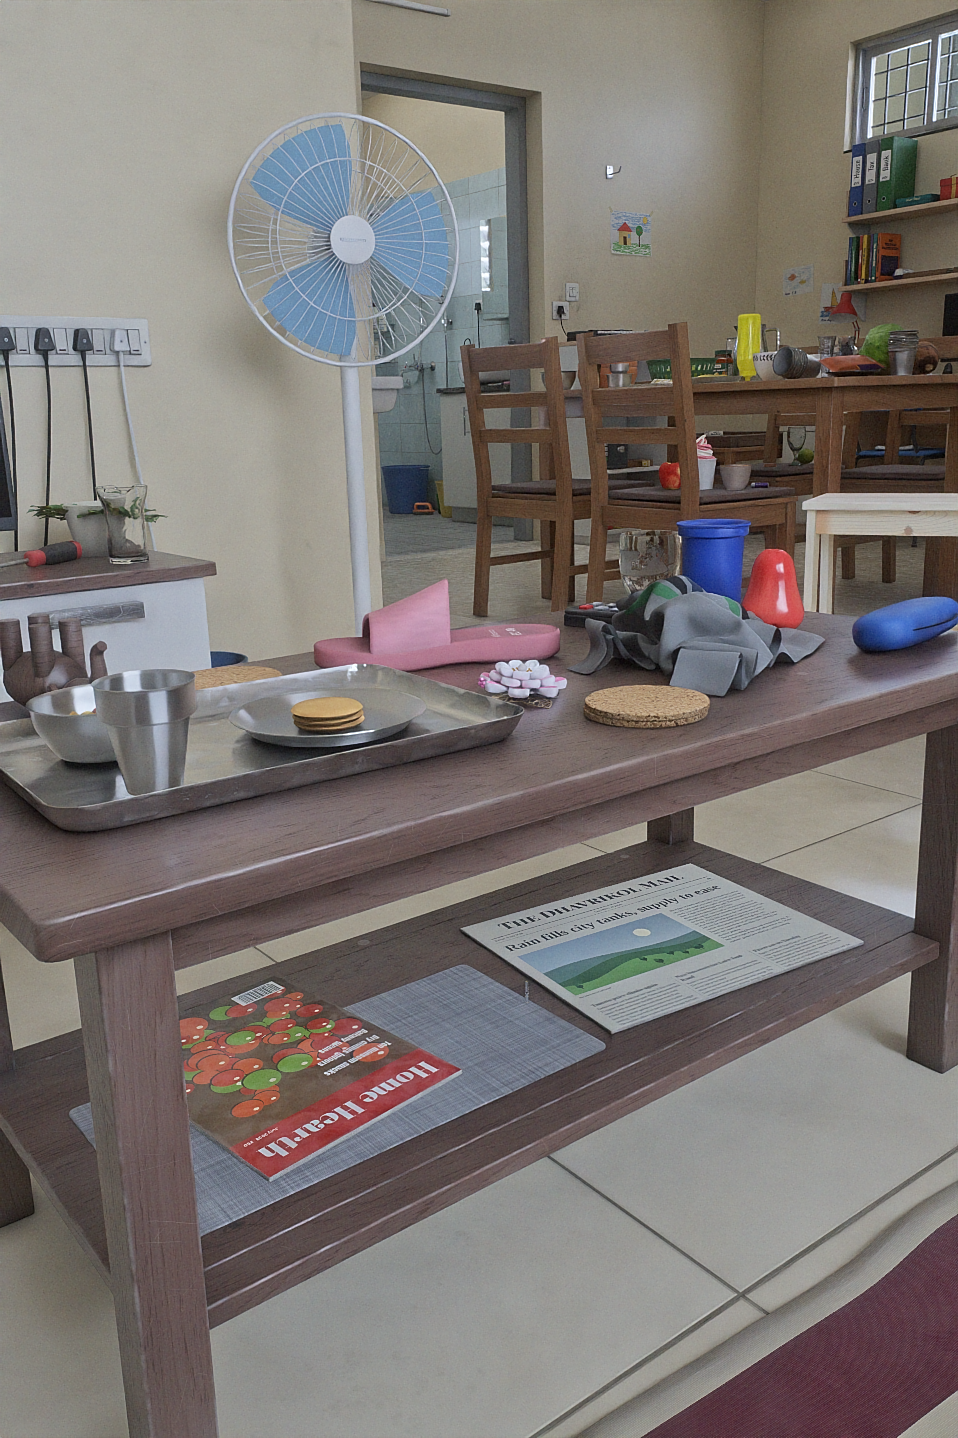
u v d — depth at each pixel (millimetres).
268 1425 870
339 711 913
